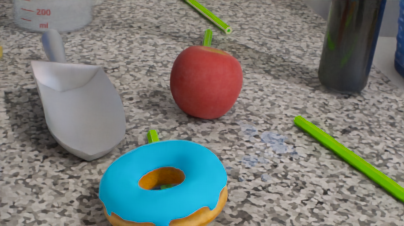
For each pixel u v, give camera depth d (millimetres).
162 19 840
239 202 529
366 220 528
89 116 606
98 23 810
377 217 533
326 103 690
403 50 880
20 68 688
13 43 741
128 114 627
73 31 782
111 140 577
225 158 580
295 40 828
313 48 813
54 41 666
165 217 448
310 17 909
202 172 469
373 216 533
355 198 551
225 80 596
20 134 580
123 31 795
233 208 522
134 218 453
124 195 460
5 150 557
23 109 617
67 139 564
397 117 684
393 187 557
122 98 652
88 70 643
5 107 617
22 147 563
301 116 639
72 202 507
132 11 855
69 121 597
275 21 878
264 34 833
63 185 524
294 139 620
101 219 494
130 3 880
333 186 563
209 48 624
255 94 688
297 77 735
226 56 601
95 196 517
